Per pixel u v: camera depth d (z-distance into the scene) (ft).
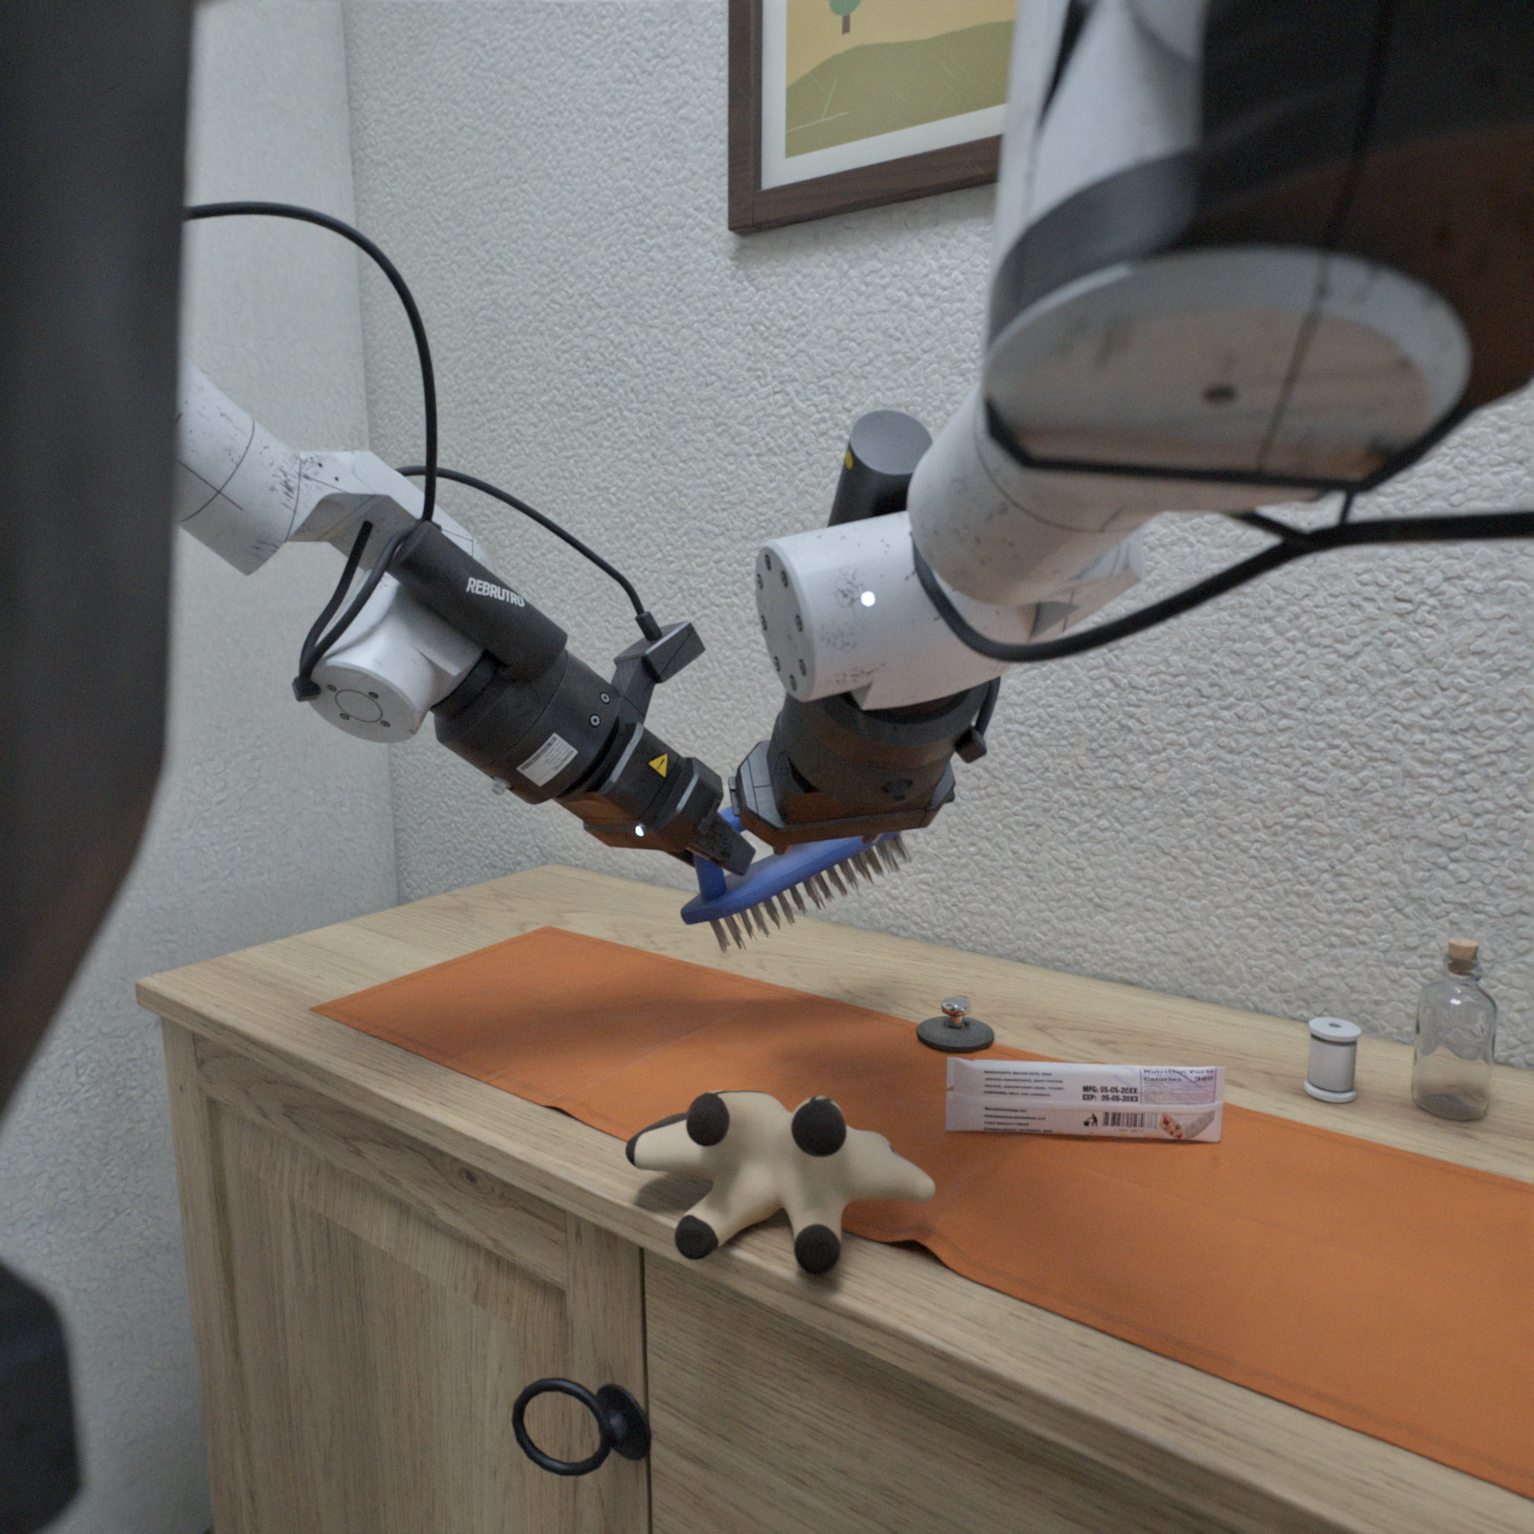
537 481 3.855
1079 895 2.864
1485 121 0.437
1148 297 0.542
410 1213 2.375
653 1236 1.824
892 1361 1.559
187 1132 2.924
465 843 4.367
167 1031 2.914
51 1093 3.682
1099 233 0.558
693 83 3.244
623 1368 1.977
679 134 3.298
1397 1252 1.691
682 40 3.247
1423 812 2.371
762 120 3.091
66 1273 3.768
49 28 0.276
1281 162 0.475
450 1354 2.316
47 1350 0.437
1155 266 0.534
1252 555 0.828
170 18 0.357
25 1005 0.352
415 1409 2.430
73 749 0.344
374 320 4.274
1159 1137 2.016
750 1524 1.835
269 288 4.027
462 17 3.774
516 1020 2.611
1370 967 2.473
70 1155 3.746
